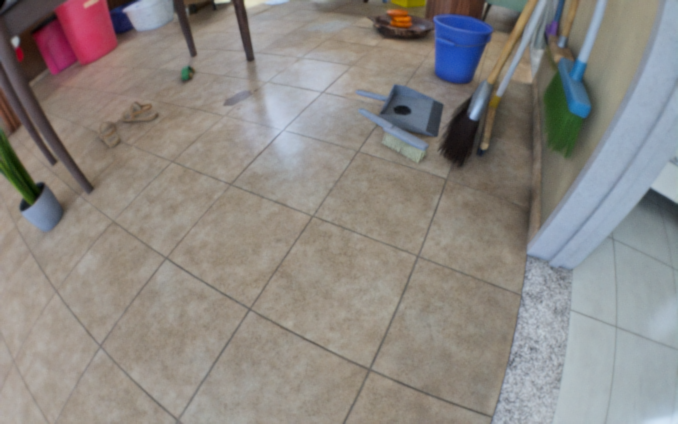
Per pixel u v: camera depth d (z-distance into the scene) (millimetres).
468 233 770
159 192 900
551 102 623
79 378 532
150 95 1342
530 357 557
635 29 316
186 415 512
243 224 810
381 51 1491
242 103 1201
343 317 646
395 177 901
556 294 641
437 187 872
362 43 1568
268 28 1830
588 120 529
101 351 582
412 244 756
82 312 641
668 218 761
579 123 493
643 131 361
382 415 519
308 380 565
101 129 1161
